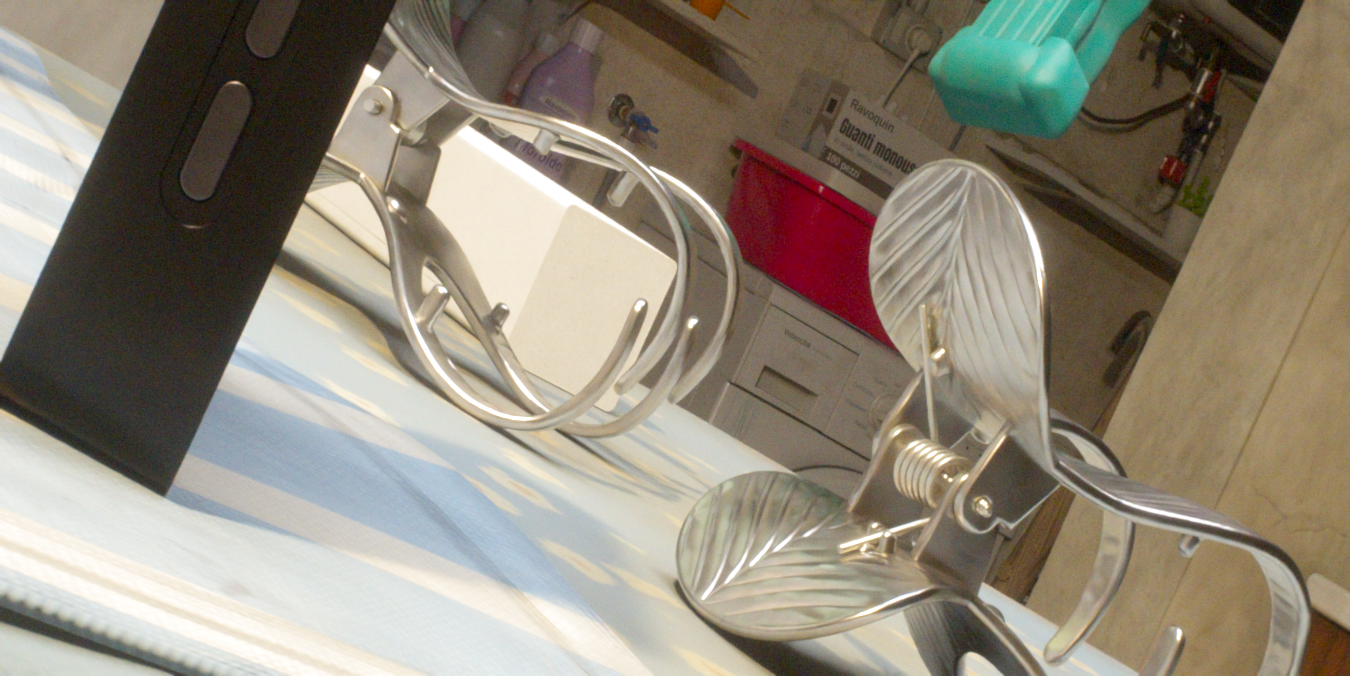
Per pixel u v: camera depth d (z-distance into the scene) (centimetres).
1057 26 59.8
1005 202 31.3
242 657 17.8
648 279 48.1
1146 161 509.4
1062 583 267.8
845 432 427.3
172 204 20.5
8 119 37.7
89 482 20.0
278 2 20.3
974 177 31.9
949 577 31.8
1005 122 60.3
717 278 429.6
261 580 20.1
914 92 480.5
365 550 23.4
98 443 20.8
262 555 21.0
